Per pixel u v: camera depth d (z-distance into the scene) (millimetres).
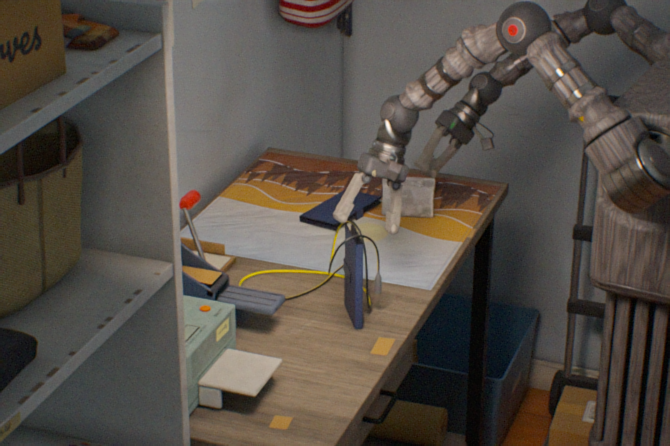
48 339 1987
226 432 2395
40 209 2028
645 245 2591
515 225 4017
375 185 3305
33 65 1818
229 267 2927
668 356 2728
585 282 4013
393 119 2658
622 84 3746
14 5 1758
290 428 2407
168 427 2334
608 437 2836
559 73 2471
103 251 2231
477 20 3814
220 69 3225
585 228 3739
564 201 3936
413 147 4031
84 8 2071
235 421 2425
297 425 2415
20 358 1899
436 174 3366
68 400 2386
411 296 2827
